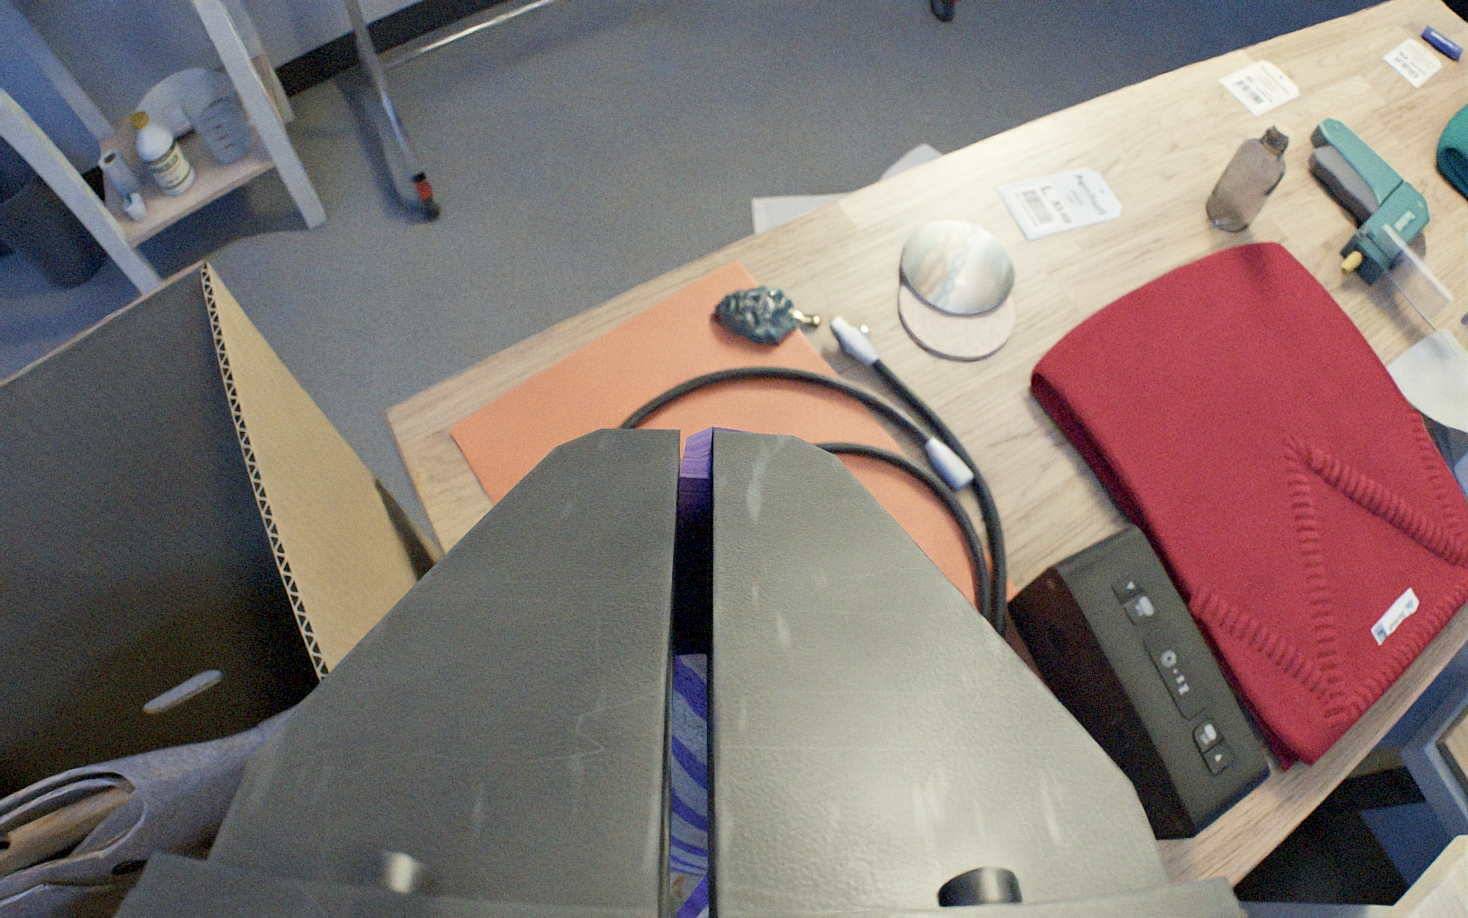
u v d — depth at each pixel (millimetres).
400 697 70
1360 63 727
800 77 1876
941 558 495
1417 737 538
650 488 101
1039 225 596
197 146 1476
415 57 1598
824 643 81
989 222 595
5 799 338
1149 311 547
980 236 582
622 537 92
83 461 352
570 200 1705
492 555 88
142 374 339
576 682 74
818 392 533
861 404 531
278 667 661
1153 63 1994
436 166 1733
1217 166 638
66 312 1558
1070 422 526
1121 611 402
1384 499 501
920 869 60
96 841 368
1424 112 707
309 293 1595
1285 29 2137
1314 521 493
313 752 63
